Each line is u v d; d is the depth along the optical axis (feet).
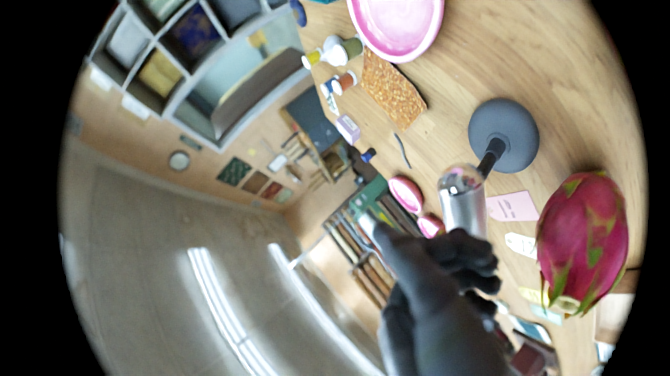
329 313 10.457
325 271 14.463
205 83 10.069
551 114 0.192
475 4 0.184
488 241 0.219
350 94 1.091
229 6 1.987
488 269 0.219
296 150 8.429
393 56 0.463
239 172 7.832
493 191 0.559
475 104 0.411
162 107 2.425
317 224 15.572
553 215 0.178
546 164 0.273
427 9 0.280
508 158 0.368
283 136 8.726
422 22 0.327
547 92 0.174
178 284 2.956
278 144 8.879
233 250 6.722
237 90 6.724
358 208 8.040
